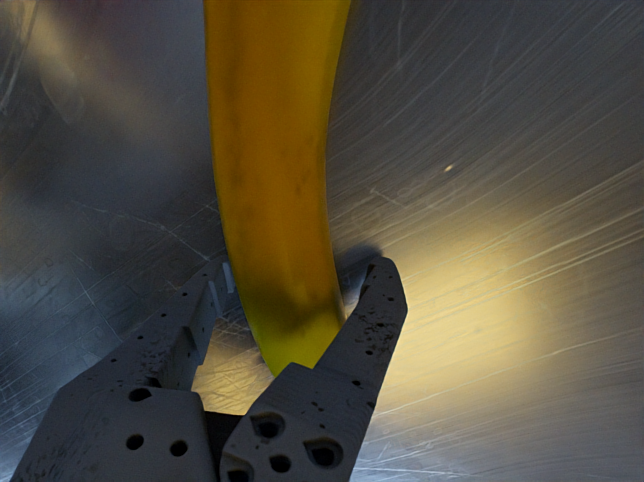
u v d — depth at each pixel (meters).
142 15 0.101
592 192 0.096
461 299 0.112
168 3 0.099
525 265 0.104
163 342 0.091
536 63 0.090
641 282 0.103
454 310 0.114
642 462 0.124
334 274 0.100
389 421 0.139
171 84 0.104
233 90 0.077
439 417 0.133
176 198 0.119
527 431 0.127
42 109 0.117
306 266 0.093
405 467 0.147
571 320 0.108
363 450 0.148
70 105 0.114
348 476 0.050
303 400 0.060
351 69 0.094
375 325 0.084
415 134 0.096
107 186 0.123
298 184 0.084
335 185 0.106
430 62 0.091
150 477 0.055
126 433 0.060
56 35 0.109
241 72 0.075
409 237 0.107
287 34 0.073
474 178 0.097
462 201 0.100
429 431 0.137
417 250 0.109
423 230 0.106
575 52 0.090
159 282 0.135
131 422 0.061
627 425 0.120
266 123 0.078
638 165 0.095
